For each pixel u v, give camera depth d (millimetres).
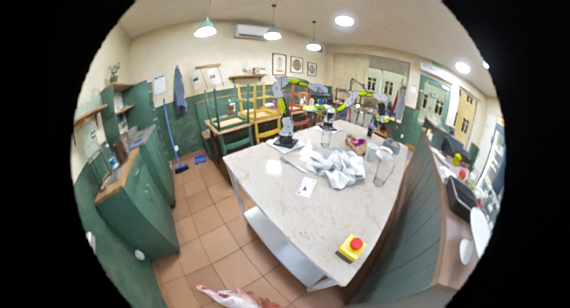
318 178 672
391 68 2330
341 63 3323
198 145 2259
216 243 988
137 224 433
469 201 184
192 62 1517
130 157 566
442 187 371
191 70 1580
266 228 980
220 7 950
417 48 1260
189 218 1159
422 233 380
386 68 2435
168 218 908
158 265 551
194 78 1654
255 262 890
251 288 678
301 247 373
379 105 813
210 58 1700
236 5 1016
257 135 1586
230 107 1636
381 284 385
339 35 2307
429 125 1063
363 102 3389
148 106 1076
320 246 374
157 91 1297
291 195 574
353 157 782
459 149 558
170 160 1892
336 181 599
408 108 2410
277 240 893
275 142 949
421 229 416
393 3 446
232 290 630
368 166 764
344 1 854
